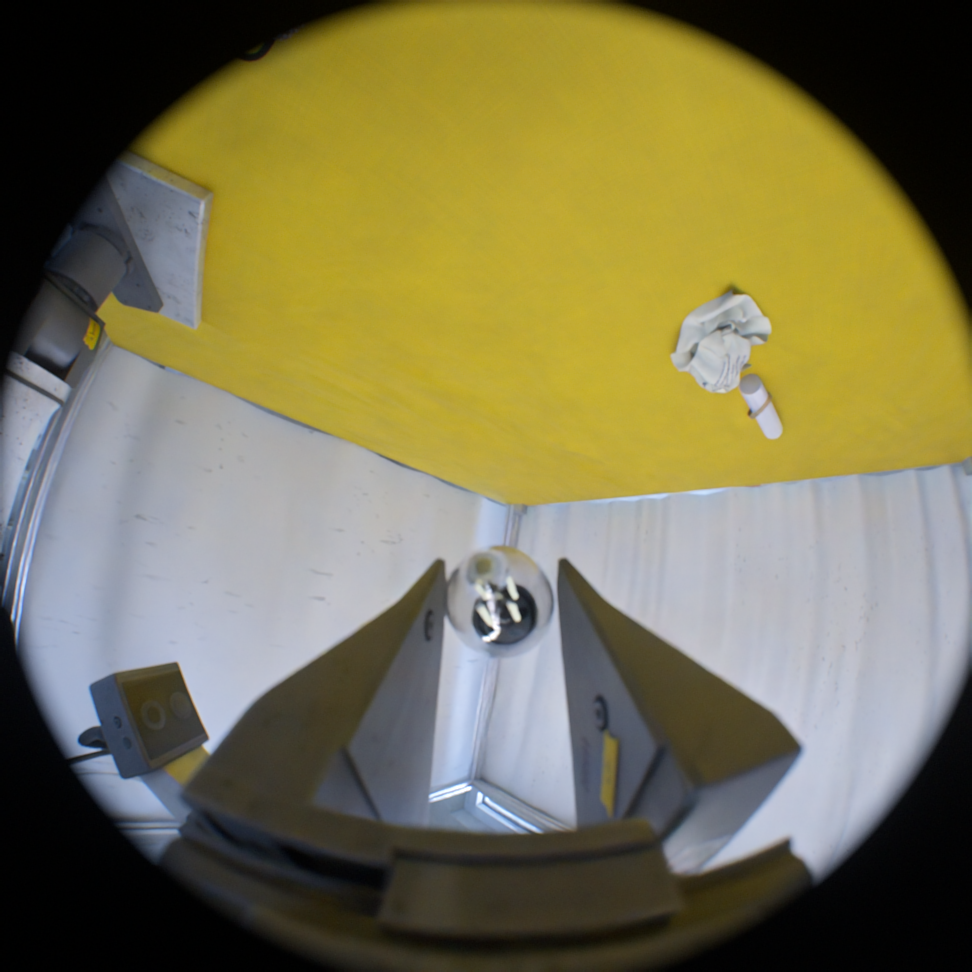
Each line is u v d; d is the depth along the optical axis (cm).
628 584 71.5
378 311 29.3
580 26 6.2
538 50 7.6
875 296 13.6
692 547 63.2
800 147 8.0
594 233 18.7
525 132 12.3
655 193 14.5
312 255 22.0
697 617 58.5
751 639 48.8
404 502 76.9
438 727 74.6
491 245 21.1
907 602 29.0
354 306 28.6
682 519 65.5
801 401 29.1
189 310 25.0
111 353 31.0
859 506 38.9
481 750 78.8
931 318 11.9
